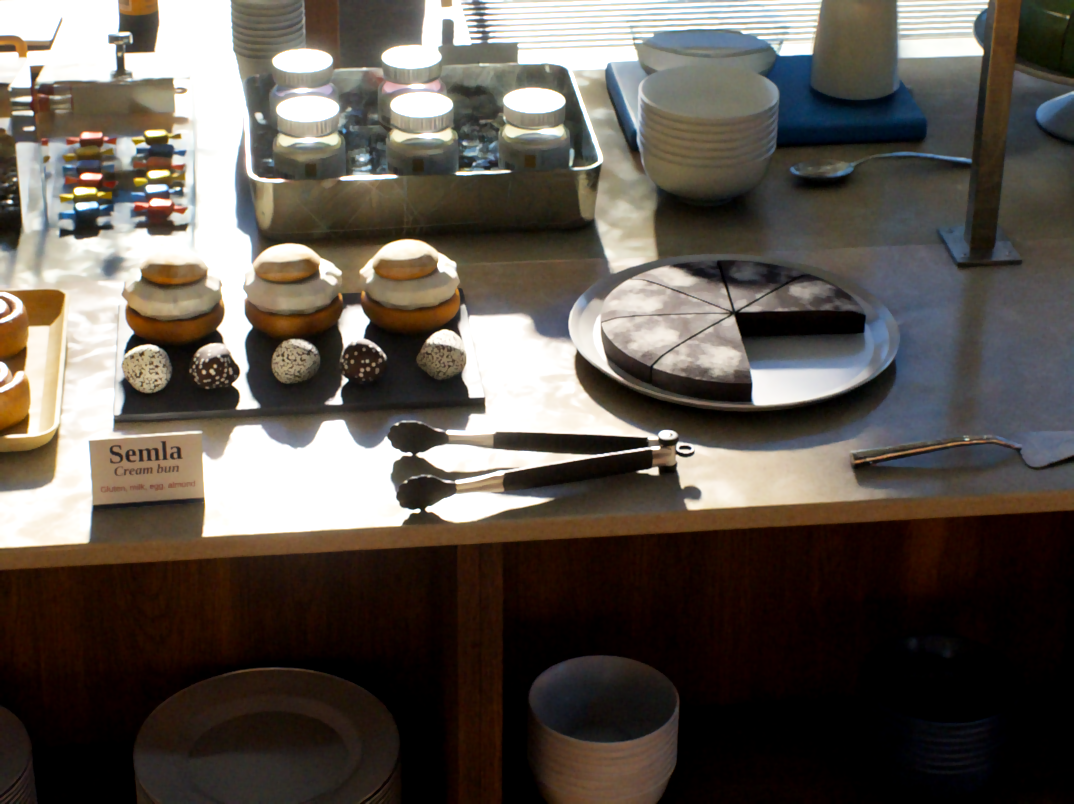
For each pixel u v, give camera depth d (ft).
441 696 7.239
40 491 6.354
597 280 7.418
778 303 7.088
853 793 7.433
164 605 7.402
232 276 7.418
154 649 7.472
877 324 7.123
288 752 7.232
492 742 6.697
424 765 7.530
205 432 6.620
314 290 6.947
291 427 6.647
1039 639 7.841
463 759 6.713
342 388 6.787
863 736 7.334
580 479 6.383
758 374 6.887
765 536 7.534
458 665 6.564
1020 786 7.469
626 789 7.101
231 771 7.153
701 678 7.760
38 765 7.513
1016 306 7.297
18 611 7.353
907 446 6.493
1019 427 6.683
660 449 6.418
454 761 6.848
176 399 6.726
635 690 7.372
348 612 7.490
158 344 6.996
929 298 7.336
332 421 6.677
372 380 6.783
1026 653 7.861
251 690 7.434
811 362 6.950
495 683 6.605
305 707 7.396
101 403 6.750
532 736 7.172
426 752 7.586
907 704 7.473
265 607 7.447
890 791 7.443
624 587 7.563
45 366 6.897
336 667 7.580
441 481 6.266
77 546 6.143
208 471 6.447
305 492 6.362
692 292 7.142
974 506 6.394
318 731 7.320
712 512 6.311
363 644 7.552
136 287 6.944
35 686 7.486
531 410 6.738
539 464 6.493
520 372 6.922
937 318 7.226
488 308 7.255
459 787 6.757
